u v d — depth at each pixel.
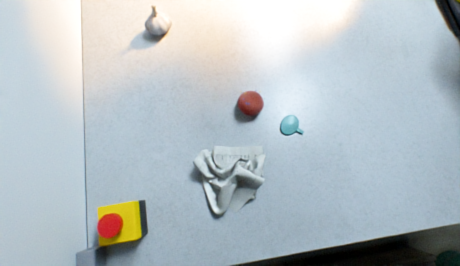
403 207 0.441
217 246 0.431
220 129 0.483
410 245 1.263
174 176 0.463
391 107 0.488
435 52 0.515
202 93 0.503
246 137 0.478
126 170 0.467
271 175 0.460
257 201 0.449
